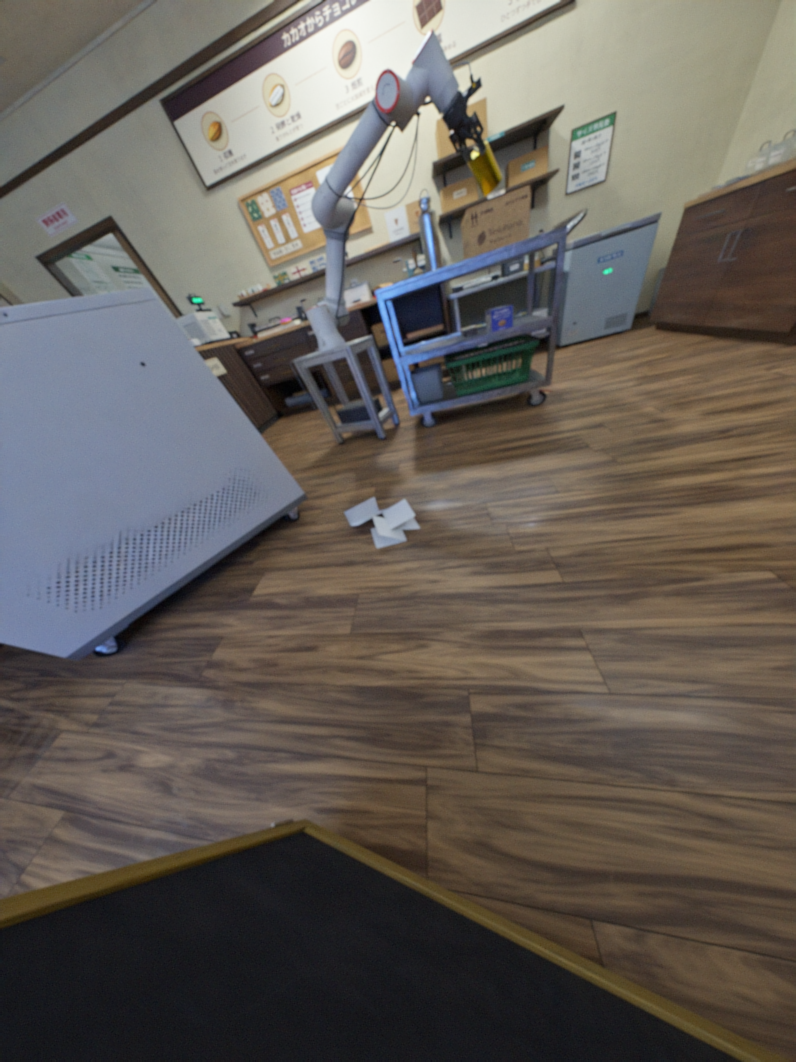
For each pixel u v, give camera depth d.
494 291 2.701
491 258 1.177
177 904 0.231
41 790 0.646
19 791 0.657
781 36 1.642
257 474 1.067
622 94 1.872
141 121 2.090
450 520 1.045
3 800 0.650
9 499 0.644
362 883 0.339
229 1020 0.163
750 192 1.476
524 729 0.516
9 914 0.178
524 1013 0.227
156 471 0.833
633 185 2.158
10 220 2.556
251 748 0.606
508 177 2.043
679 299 2.001
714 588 0.626
